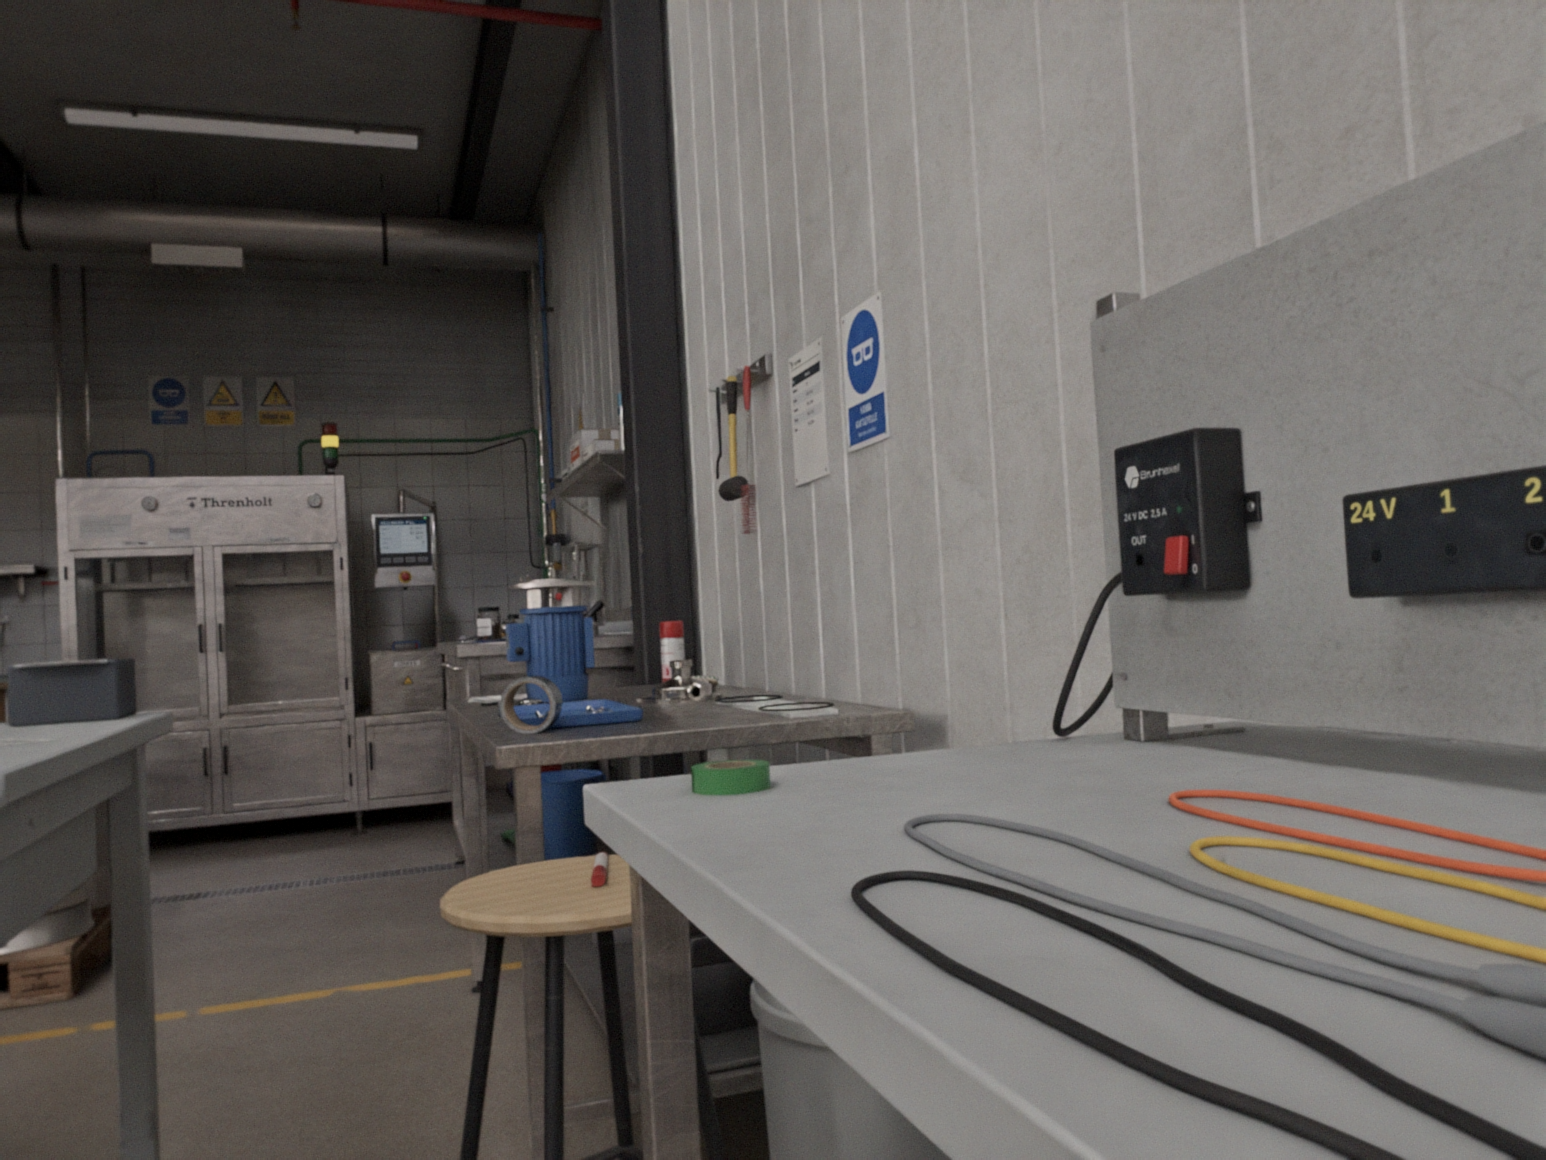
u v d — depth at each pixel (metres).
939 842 0.662
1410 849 0.582
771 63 2.726
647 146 3.558
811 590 2.619
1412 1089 0.297
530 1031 1.778
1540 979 0.354
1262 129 1.260
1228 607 0.947
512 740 1.836
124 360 6.279
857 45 2.255
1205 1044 0.345
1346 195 1.151
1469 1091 0.304
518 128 5.584
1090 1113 0.303
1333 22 1.157
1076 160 1.582
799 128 2.570
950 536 1.975
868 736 1.991
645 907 0.928
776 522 2.828
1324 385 0.842
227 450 6.421
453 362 6.834
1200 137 1.347
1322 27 1.171
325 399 6.597
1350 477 0.823
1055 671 1.684
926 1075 0.366
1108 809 0.737
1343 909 0.479
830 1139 1.478
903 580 2.158
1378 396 0.797
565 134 5.497
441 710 5.686
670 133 3.635
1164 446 0.945
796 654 2.732
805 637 2.669
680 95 3.504
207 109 5.210
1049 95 1.644
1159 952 0.436
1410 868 0.526
